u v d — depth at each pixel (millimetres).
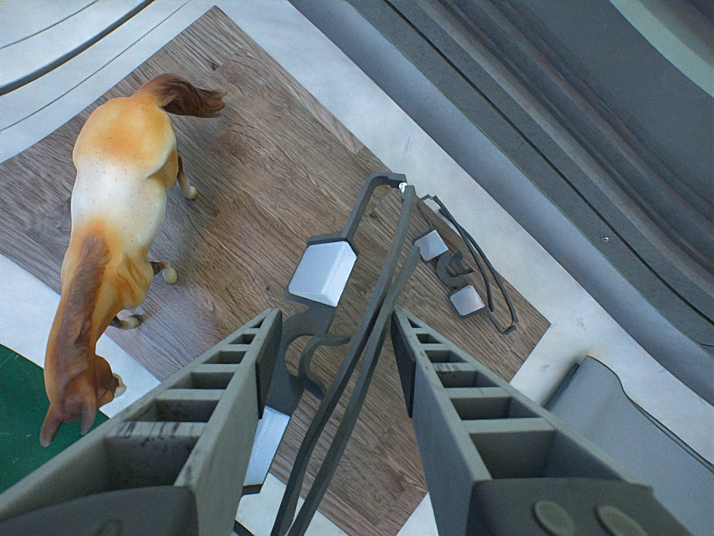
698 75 245
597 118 292
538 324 382
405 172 372
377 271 353
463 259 372
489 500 52
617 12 239
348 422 106
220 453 65
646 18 242
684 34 253
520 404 77
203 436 64
